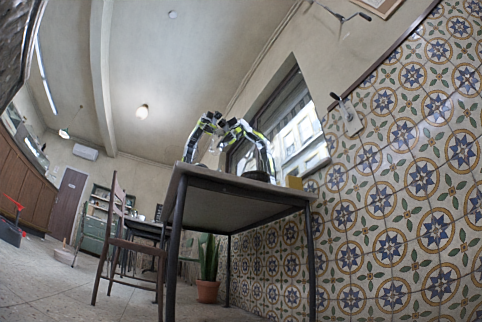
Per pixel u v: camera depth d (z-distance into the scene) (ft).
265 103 7.247
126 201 13.280
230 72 8.794
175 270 1.558
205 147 13.953
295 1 5.579
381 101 2.230
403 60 1.836
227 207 3.225
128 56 7.496
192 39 7.185
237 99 9.810
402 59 1.853
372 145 2.285
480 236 0.515
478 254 0.452
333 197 2.745
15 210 3.322
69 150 12.227
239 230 4.754
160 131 12.634
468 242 0.644
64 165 11.412
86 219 9.743
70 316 0.959
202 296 4.421
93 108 10.254
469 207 0.769
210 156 12.106
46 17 3.716
